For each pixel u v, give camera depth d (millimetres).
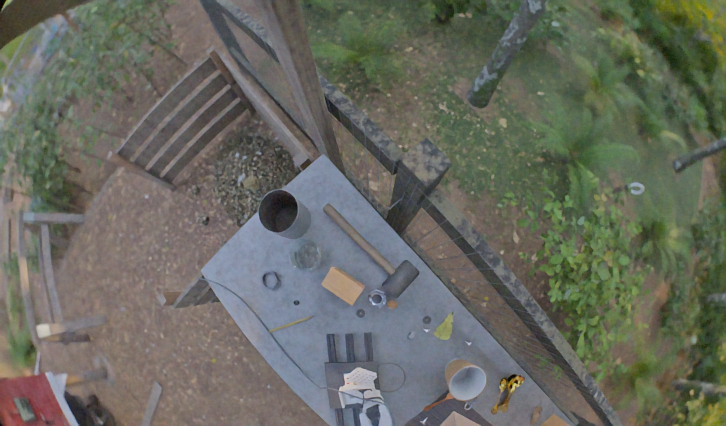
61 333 829
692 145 1995
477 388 589
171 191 1627
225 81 1368
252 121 1747
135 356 1347
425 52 1908
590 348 1090
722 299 1153
